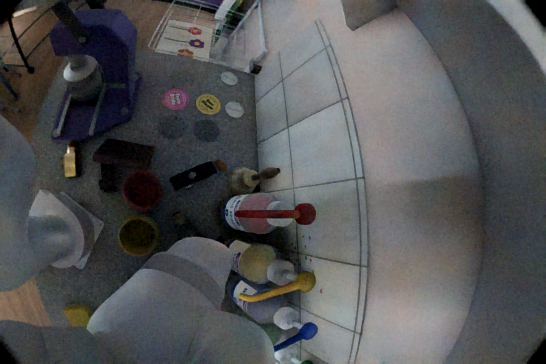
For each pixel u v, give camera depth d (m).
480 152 0.111
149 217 0.336
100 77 0.242
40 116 0.183
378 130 0.246
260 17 0.497
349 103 0.279
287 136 0.412
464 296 0.119
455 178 0.156
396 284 0.208
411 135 0.204
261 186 0.500
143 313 0.070
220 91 0.476
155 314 0.072
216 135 0.455
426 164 0.189
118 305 0.068
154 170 0.359
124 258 0.291
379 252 0.240
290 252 0.397
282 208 0.293
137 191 0.328
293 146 0.395
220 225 0.431
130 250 0.265
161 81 0.378
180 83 0.408
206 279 0.122
